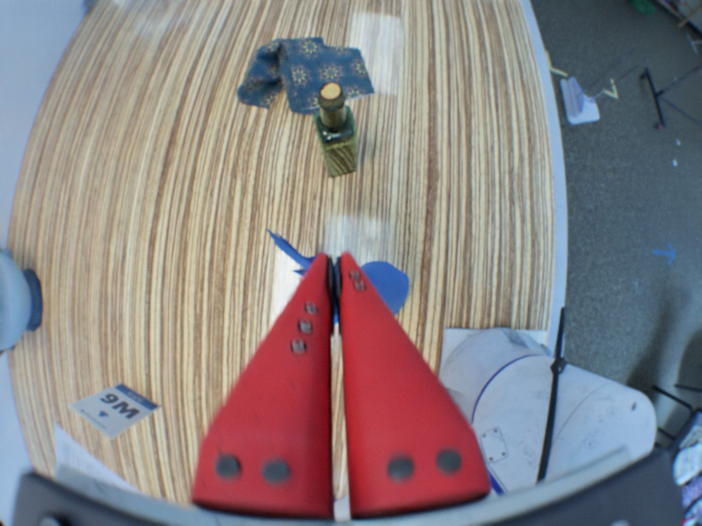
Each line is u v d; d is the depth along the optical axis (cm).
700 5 97.6
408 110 49.0
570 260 130.3
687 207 133.6
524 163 48.7
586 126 134.9
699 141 137.8
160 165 48.1
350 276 8.8
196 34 50.0
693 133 138.0
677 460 74.3
